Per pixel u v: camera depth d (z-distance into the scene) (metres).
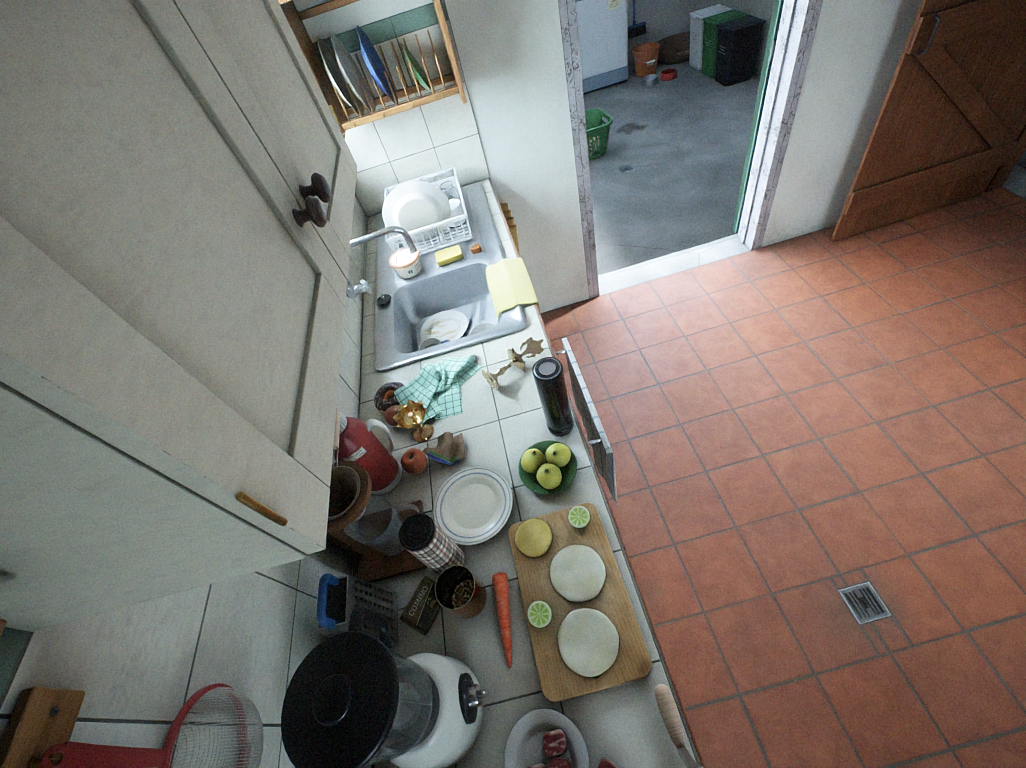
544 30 1.640
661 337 2.377
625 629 0.797
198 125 0.384
